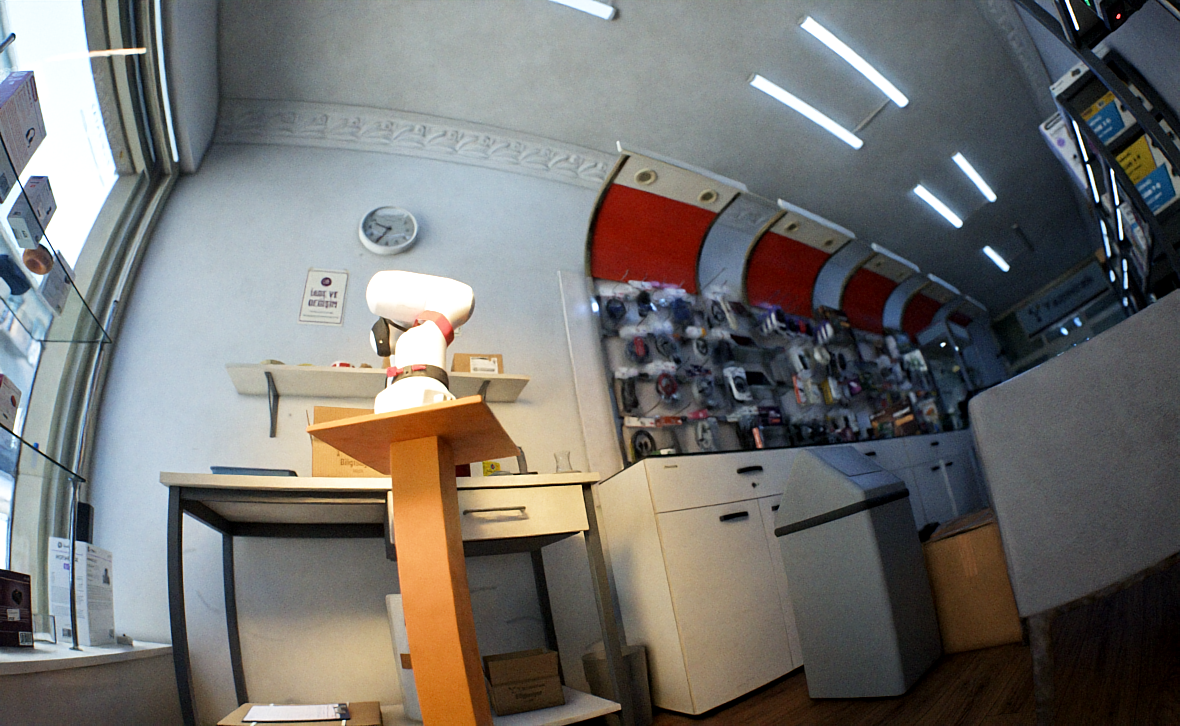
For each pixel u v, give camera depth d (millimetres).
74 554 586
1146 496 443
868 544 1210
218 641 1082
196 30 1109
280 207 1844
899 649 1080
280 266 1749
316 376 1504
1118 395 510
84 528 738
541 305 2360
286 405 1564
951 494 2785
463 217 2357
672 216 2698
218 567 1194
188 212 1564
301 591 1329
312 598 1340
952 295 4339
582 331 2389
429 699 663
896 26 2038
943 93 2522
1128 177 957
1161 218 862
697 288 2920
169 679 867
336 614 1360
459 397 1915
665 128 2768
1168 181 817
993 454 673
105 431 1085
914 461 2688
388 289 926
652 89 2467
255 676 1103
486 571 1705
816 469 1396
